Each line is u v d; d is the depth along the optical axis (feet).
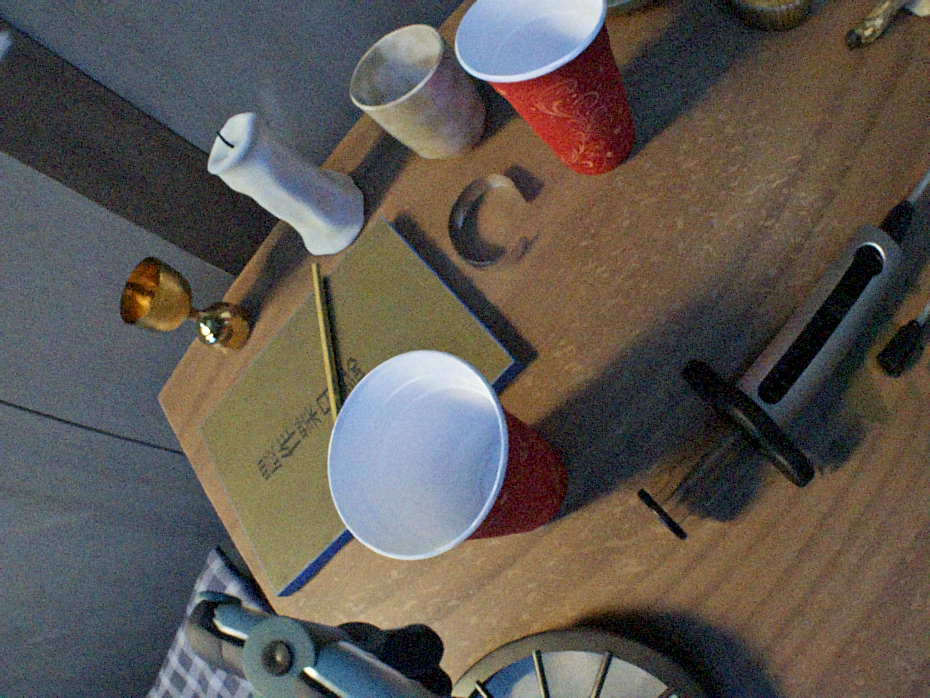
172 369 1.755
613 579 0.926
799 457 0.745
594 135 1.029
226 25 1.272
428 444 0.963
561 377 1.080
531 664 0.923
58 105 1.113
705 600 0.841
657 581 0.890
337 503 0.792
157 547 2.133
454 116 1.211
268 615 0.311
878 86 0.904
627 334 1.042
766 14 0.996
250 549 1.315
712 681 0.789
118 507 1.897
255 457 1.332
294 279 1.499
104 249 1.402
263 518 1.269
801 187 0.947
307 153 1.641
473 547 1.062
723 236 1.002
